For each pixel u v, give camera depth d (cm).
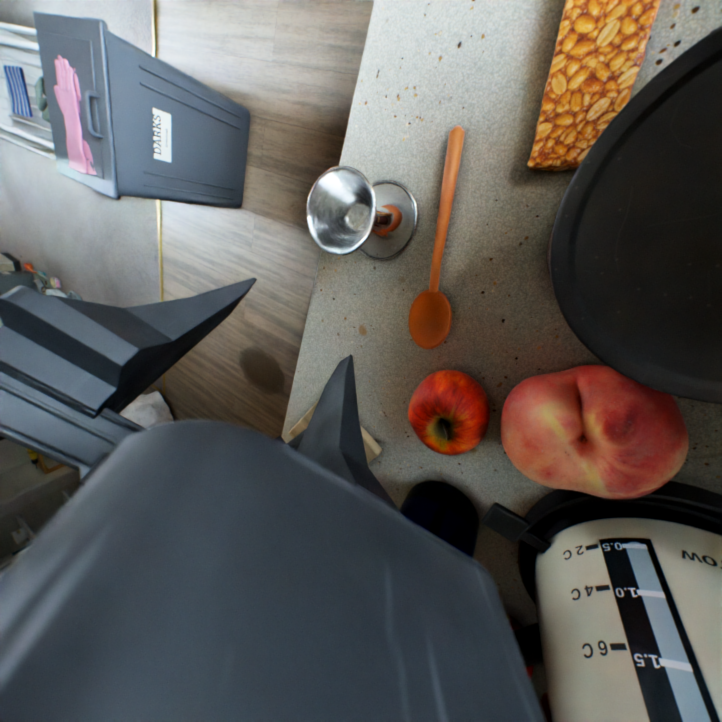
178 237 175.1
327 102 113.4
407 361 29.6
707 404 20.2
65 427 8.7
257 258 151.8
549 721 28.8
